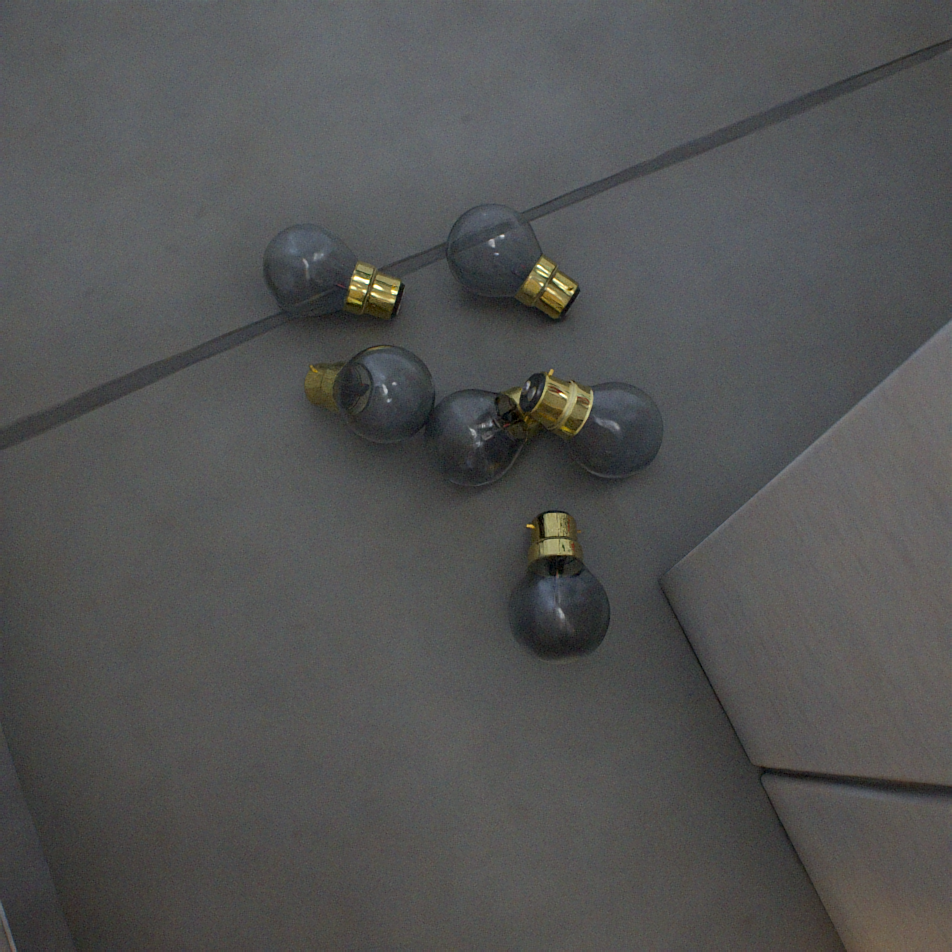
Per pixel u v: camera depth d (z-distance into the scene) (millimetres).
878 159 515
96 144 518
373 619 450
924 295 494
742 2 543
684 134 519
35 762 433
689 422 475
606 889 418
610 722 437
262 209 507
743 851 422
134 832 425
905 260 499
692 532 461
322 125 521
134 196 510
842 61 532
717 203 508
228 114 523
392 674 443
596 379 481
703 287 495
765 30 538
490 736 436
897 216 506
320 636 448
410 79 529
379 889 419
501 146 517
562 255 500
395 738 436
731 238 502
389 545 459
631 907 416
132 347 487
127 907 416
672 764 432
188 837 424
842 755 313
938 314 491
